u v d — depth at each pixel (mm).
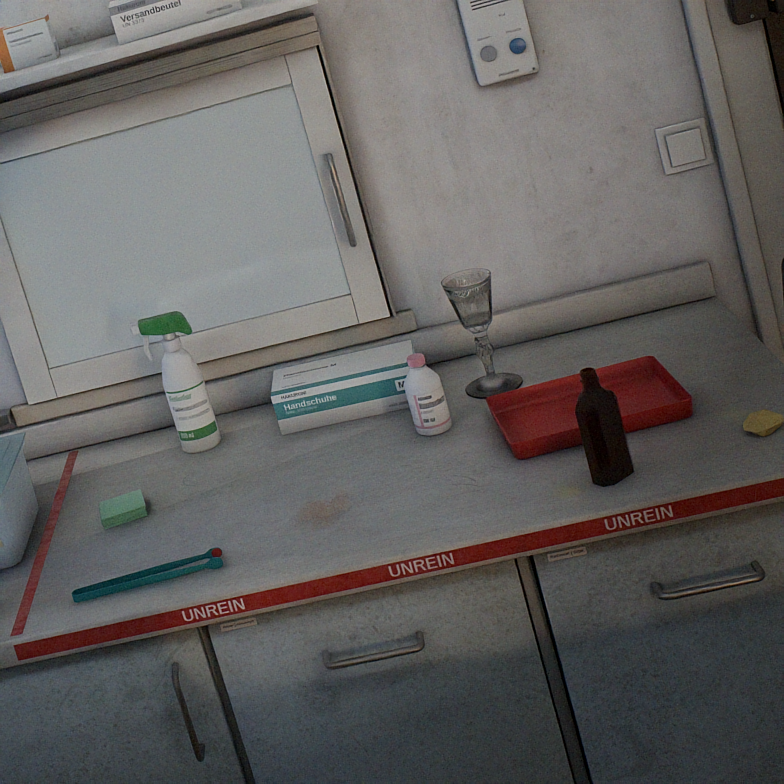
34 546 2184
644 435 1958
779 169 2300
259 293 2433
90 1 2378
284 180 2389
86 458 2465
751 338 2155
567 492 1867
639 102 2318
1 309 2478
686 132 2306
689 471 1829
